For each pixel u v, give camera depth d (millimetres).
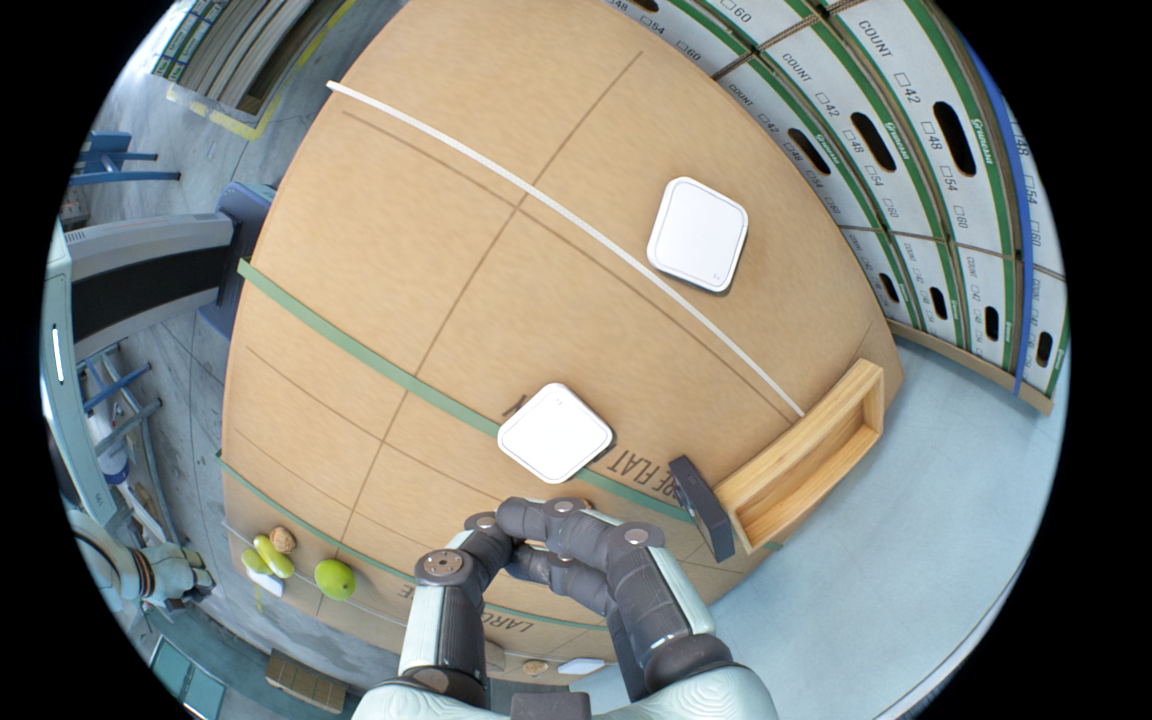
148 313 390
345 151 234
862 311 346
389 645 501
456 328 300
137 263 300
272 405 302
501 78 231
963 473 237
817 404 375
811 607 390
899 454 399
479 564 128
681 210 272
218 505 1262
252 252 689
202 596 186
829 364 364
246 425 305
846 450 400
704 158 270
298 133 798
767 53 207
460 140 247
